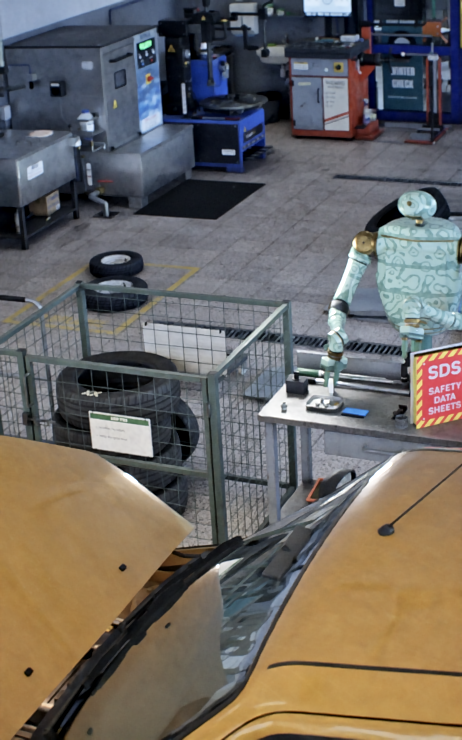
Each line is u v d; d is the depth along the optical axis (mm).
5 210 11370
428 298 5678
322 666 2640
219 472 5606
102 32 11735
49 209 11127
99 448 5825
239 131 12264
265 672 2678
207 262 10048
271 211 11202
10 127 11709
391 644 2659
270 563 3133
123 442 5758
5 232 10758
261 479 6617
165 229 10896
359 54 13218
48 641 3437
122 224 11101
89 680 3329
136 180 11407
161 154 11677
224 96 12577
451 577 2834
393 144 13163
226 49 14245
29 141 10648
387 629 2705
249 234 10639
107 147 11393
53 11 12132
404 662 2601
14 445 4008
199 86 12862
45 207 11089
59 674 3380
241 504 6570
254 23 14086
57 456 4083
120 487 4122
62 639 3466
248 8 14035
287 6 13990
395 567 2907
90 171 11554
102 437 5794
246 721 2635
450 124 13872
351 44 13139
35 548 3656
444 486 3243
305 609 2827
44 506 3810
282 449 7100
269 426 5536
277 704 2616
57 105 11427
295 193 11678
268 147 12762
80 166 11155
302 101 13391
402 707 2523
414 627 2694
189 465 6988
